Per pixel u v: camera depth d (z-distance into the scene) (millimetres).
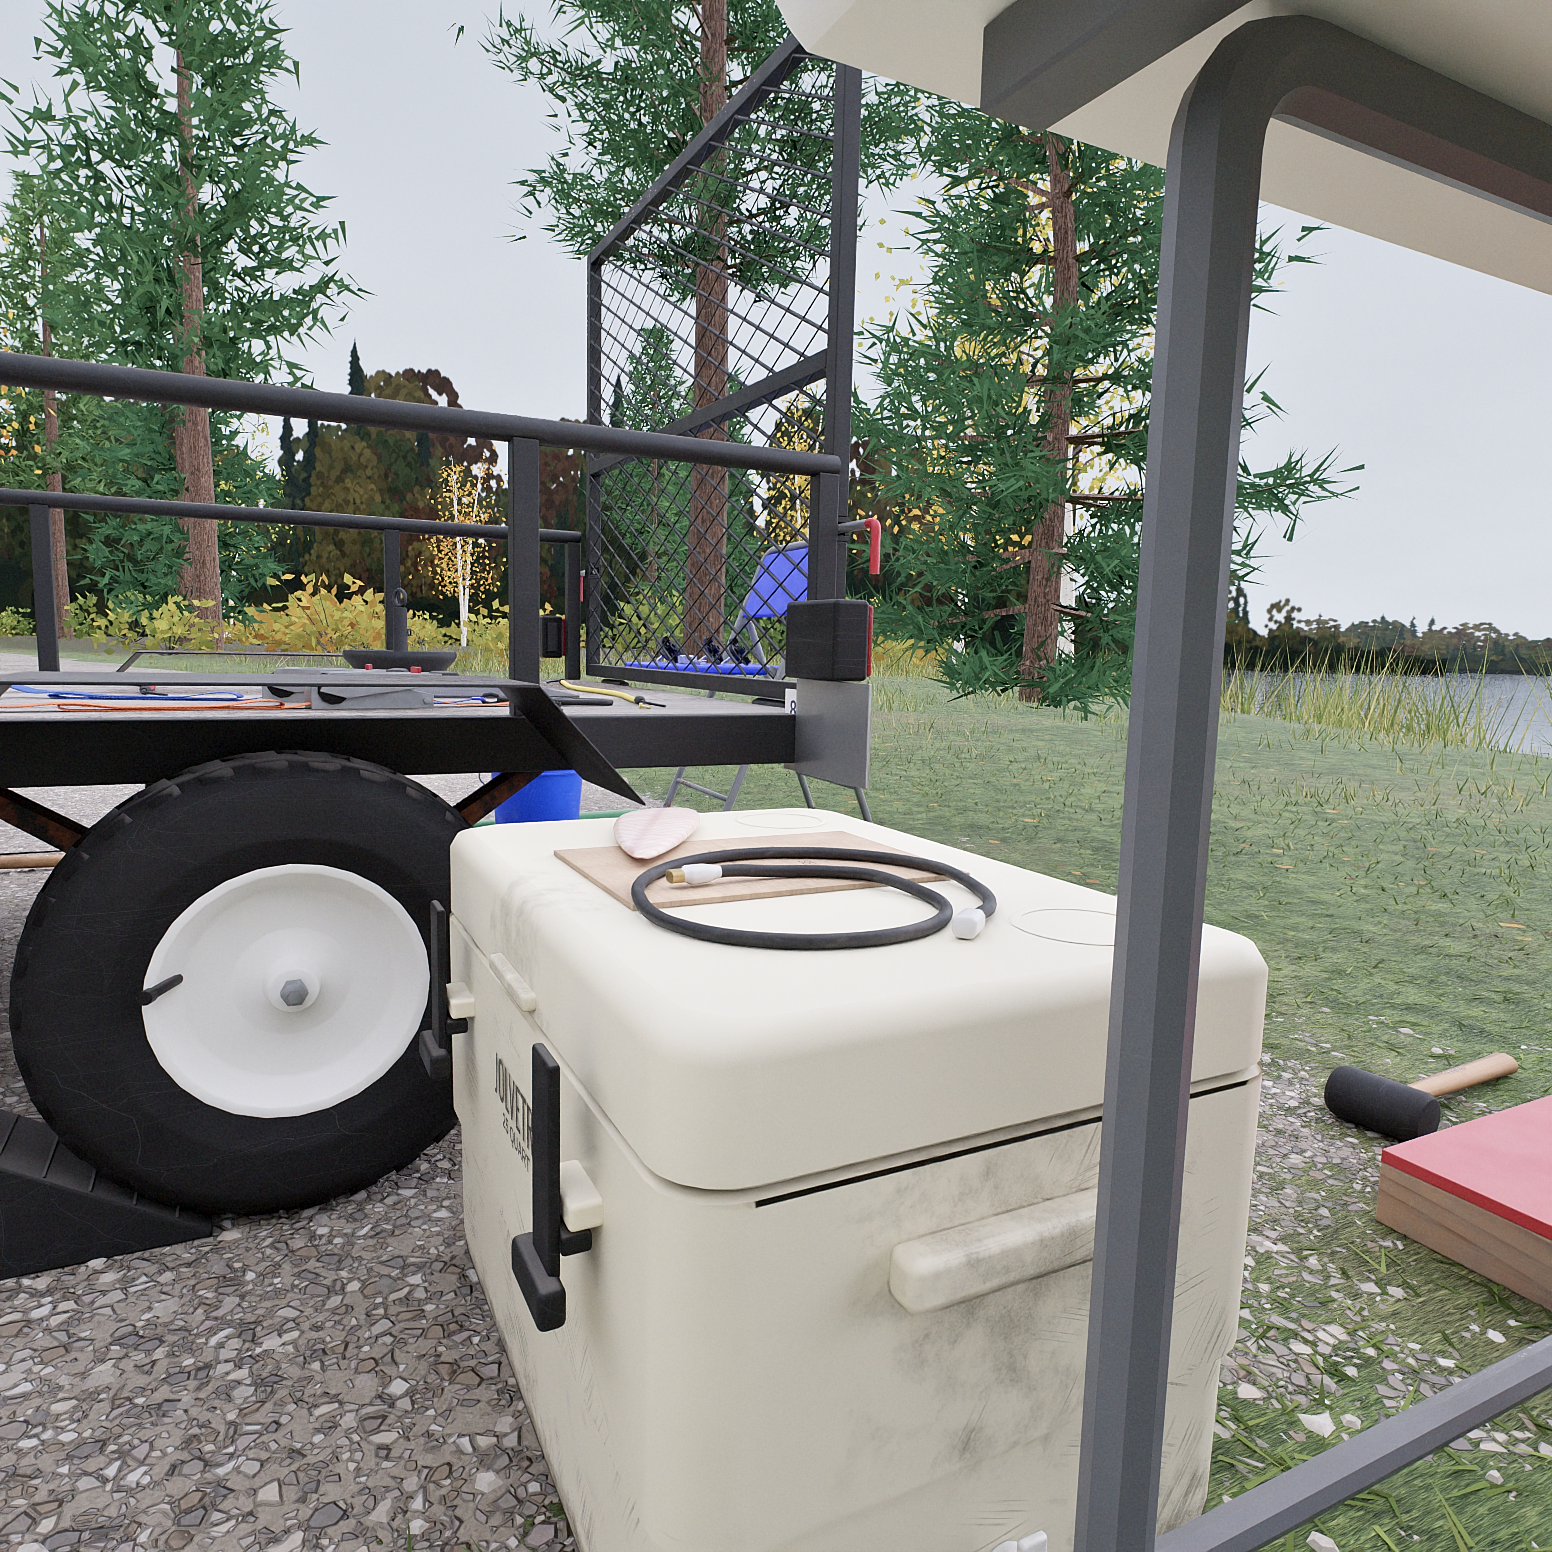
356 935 939
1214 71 281
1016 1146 478
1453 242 456
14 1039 808
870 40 316
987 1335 484
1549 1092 1254
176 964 864
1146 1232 316
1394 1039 1417
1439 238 452
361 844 891
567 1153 535
